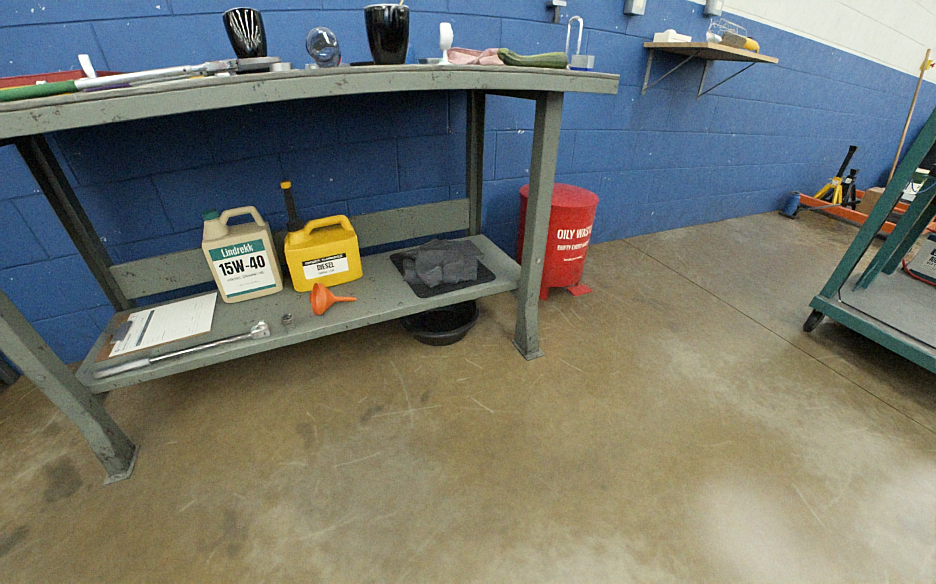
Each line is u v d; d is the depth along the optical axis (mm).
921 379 1065
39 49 687
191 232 1083
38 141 697
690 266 1749
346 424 962
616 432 943
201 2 782
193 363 817
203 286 1195
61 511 693
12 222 833
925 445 847
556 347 1235
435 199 1412
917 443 854
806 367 1131
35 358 601
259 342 874
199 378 1076
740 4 1439
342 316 969
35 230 870
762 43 1626
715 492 782
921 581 584
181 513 721
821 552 649
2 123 376
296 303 1019
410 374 1127
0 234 833
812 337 1272
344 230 1077
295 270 1011
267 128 1023
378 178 1270
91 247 888
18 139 642
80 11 686
